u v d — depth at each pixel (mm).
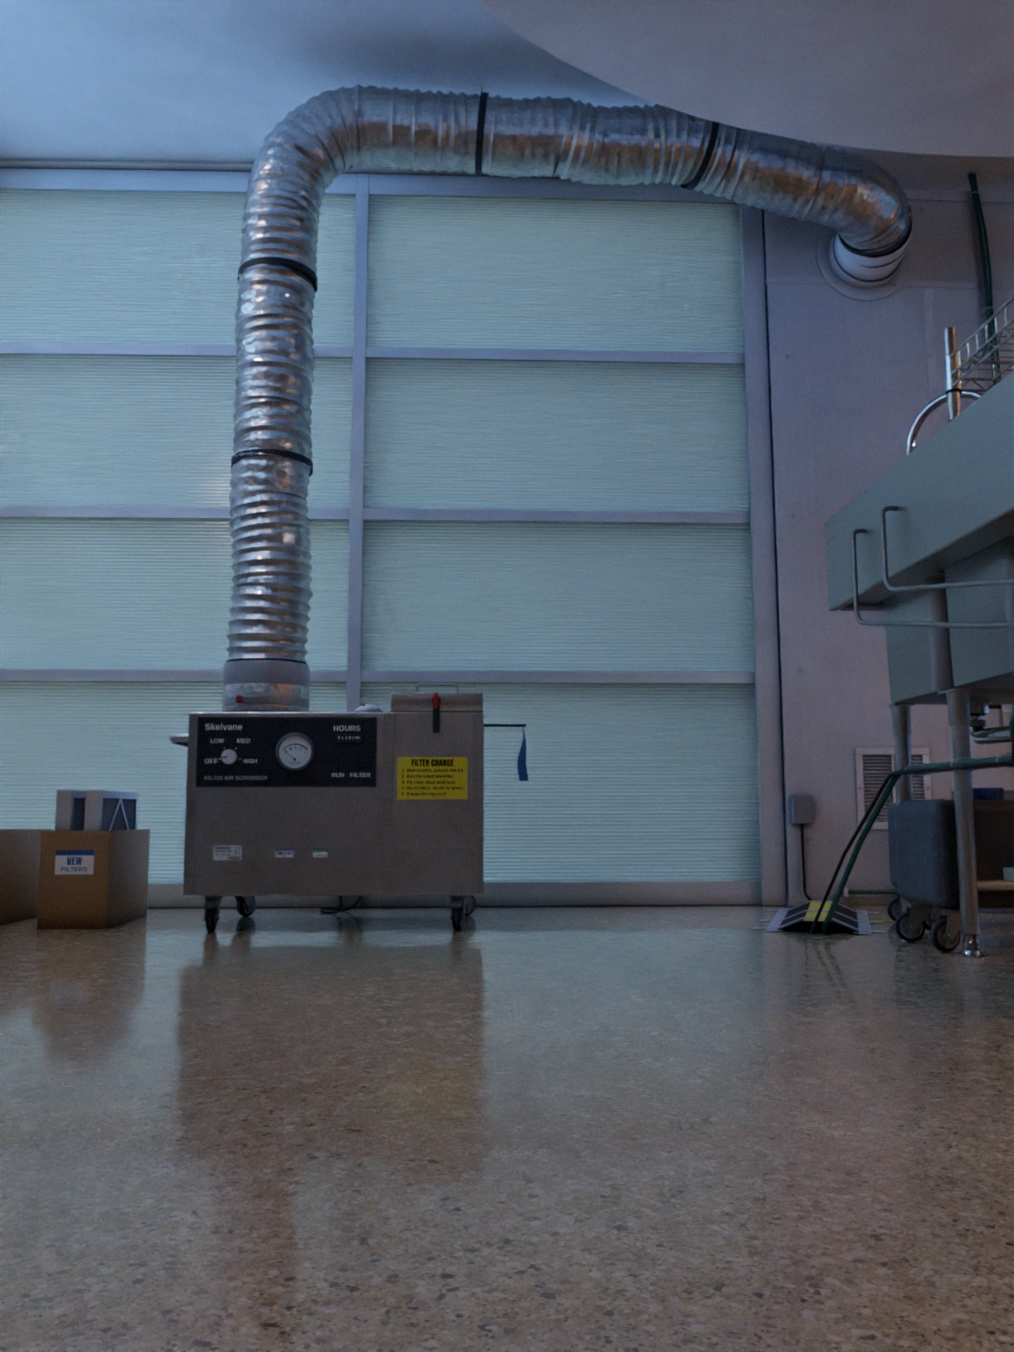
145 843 3406
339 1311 696
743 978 2098
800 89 2937
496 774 3773
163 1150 1031
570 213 4051
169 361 3910
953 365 2169
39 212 3963
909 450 2550
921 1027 1611
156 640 3782
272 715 2992
